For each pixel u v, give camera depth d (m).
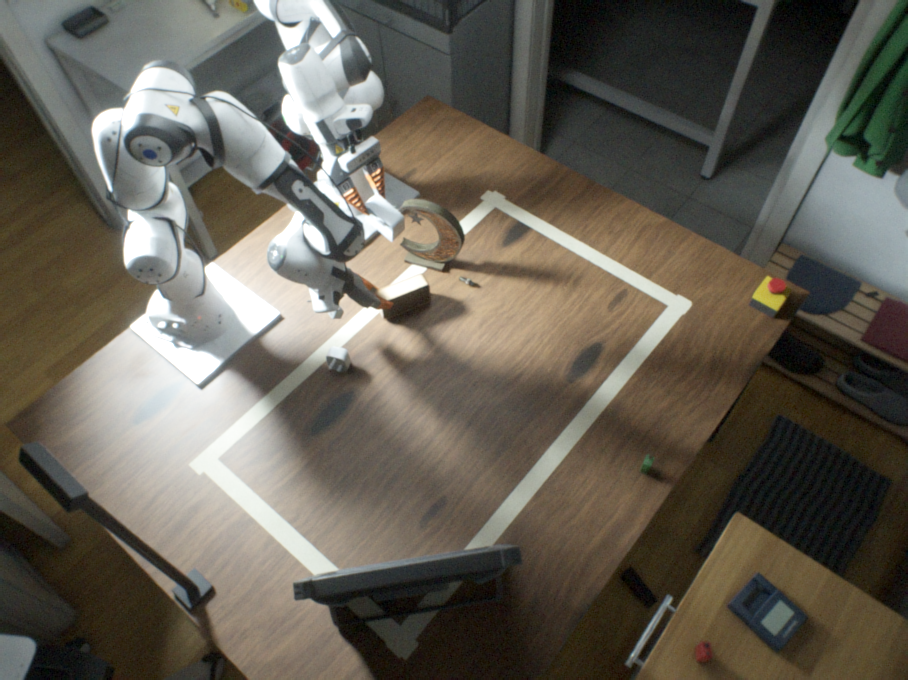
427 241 1.992
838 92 2.074
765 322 1.808
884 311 2.373
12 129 3.575
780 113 3.464
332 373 1.765
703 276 1.895
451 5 2.316
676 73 3.656
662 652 1.328
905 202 2.024
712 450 2.515
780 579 1.393
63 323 2.908
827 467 2.462
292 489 1.602
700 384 1.716
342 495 1.590
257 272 1.950
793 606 1.345
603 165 3.310
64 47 2.487
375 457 1.638
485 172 2.134
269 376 1.766
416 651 1.408
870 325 2.346
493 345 1.796
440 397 1.719
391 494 1.588
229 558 1.521
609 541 1.515
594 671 2.139
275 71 3.382
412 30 2.480
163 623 2.254
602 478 1.593
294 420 1.697
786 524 2.358
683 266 1.915
